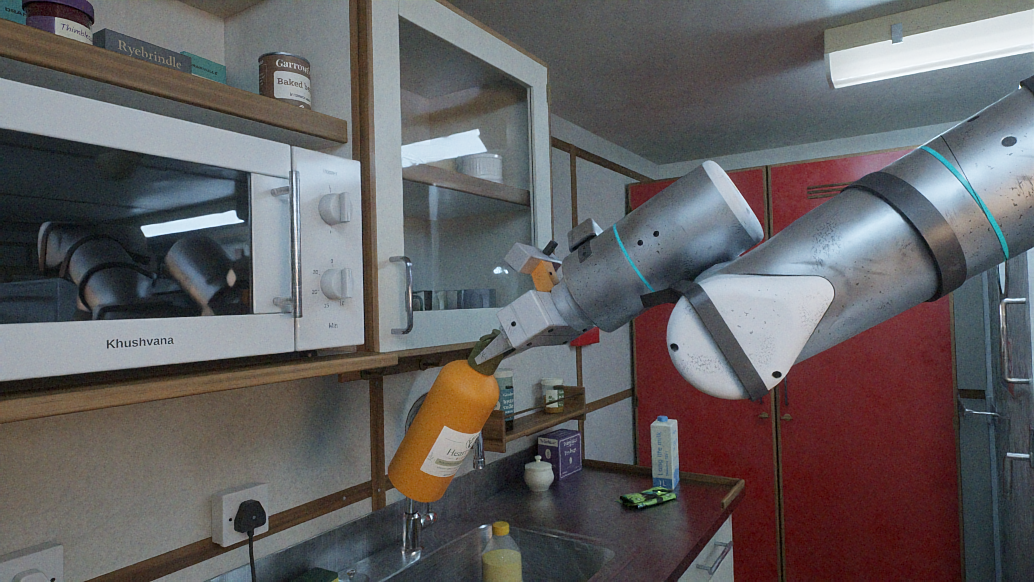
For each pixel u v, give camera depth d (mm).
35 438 847
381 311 920
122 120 591
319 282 781
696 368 489
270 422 1156
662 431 1740
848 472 2168
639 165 2803
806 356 489
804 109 2163
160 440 987
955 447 2002
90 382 609
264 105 798
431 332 1014
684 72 1771
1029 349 1501
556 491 1747
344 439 1303
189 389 617
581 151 2299
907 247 436
